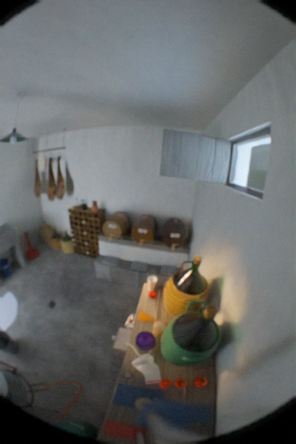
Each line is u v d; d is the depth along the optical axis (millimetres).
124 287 1986
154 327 664
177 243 1917
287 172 346
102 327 1264
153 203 2324
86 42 283
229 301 624
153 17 166
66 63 410
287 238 331
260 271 447
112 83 750
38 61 291
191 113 1258
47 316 1167
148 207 2358
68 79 590
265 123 441
